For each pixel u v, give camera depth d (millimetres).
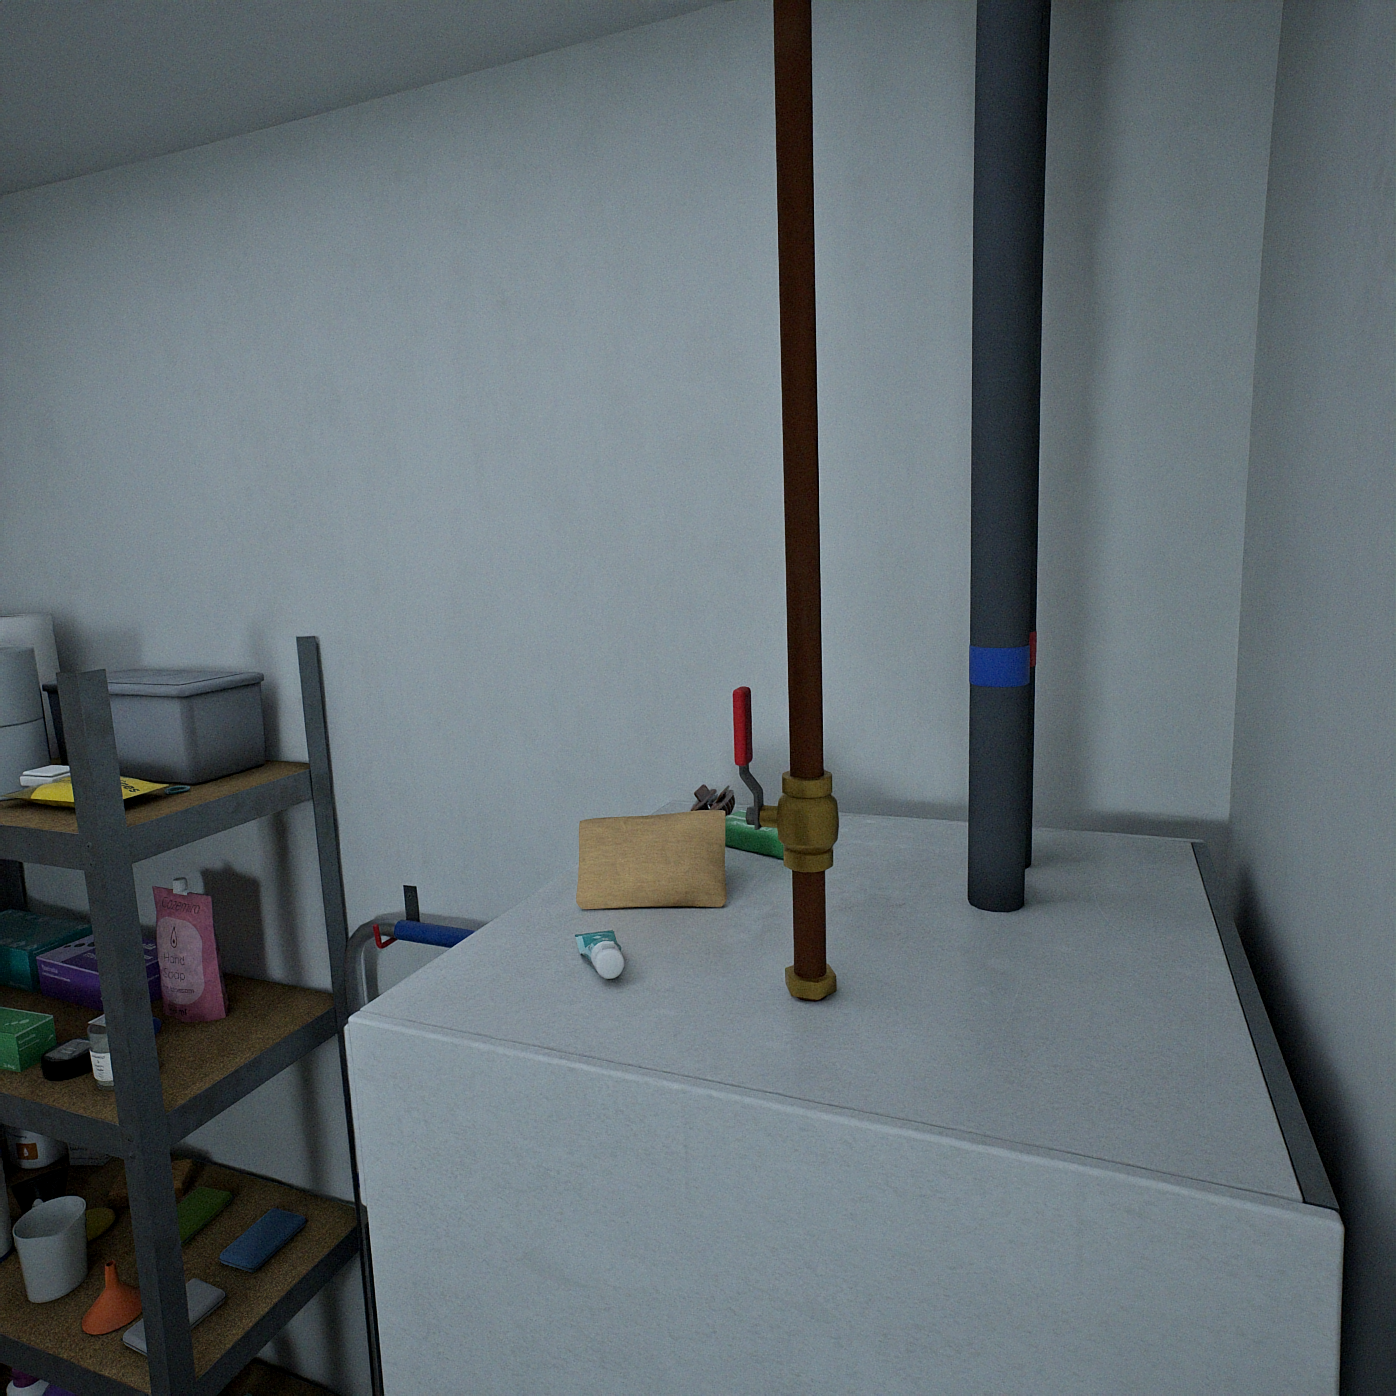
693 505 1161
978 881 770
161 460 1495
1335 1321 428
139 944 1163
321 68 1160
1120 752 1017
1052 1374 483
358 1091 645
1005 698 737
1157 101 912
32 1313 1396
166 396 1469
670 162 1104
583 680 1260
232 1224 1548
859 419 1067
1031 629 824
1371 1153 495
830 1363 534
